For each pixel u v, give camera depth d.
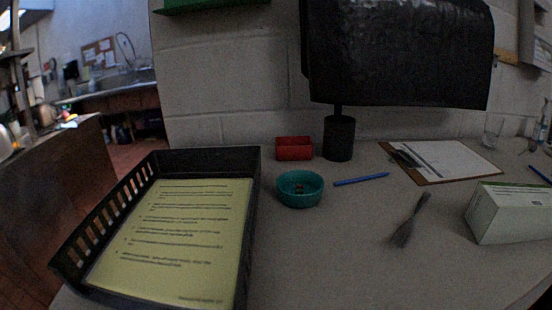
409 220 0.300
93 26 2.913
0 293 0.552
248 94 0.588
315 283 0.237
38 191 0.785
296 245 0.296
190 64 0.552
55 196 0.912
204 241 0.295
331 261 0.265
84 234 0.238
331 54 0.426
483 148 0.529
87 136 1.235
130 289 0.209
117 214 0.353
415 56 0.431
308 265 0.263
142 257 0.259
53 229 0.852
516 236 0.205
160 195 0.400
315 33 0.417
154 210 0.357
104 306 0.184
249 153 0.466
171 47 0.530
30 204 0.713
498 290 0.157
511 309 0.235
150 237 0.296
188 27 0.509
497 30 0.454
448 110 0.591
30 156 0.745
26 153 0.711
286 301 0.217
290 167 0.502
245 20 0.505
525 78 0.509
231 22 0.507
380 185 0.414
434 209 0.329
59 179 0.960
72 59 3.138
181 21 0.501
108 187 1.441
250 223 0.265
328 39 0.416
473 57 0.418
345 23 0.400
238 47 0.535
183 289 0.220
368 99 0.455
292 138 0.570
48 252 0.771
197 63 0.551
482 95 0.455
